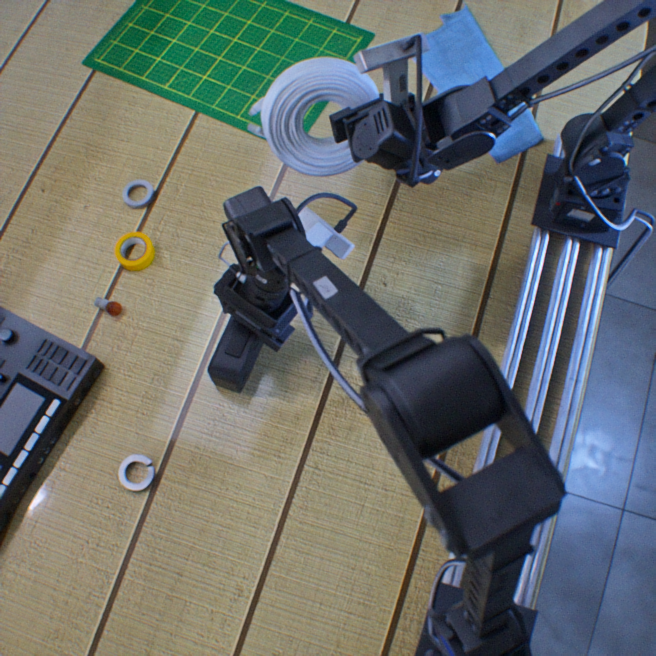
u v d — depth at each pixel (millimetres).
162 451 1013
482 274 1103
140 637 923
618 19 717
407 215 1142
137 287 1105
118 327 1082
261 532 971
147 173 1180
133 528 975
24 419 993
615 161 942
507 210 1143
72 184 1176
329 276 654
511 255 1114
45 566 957
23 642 920
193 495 991
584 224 1087
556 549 1803
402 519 974
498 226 1133
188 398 1041
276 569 953
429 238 1127
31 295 1104
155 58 1267
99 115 1226
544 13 1297
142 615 933
